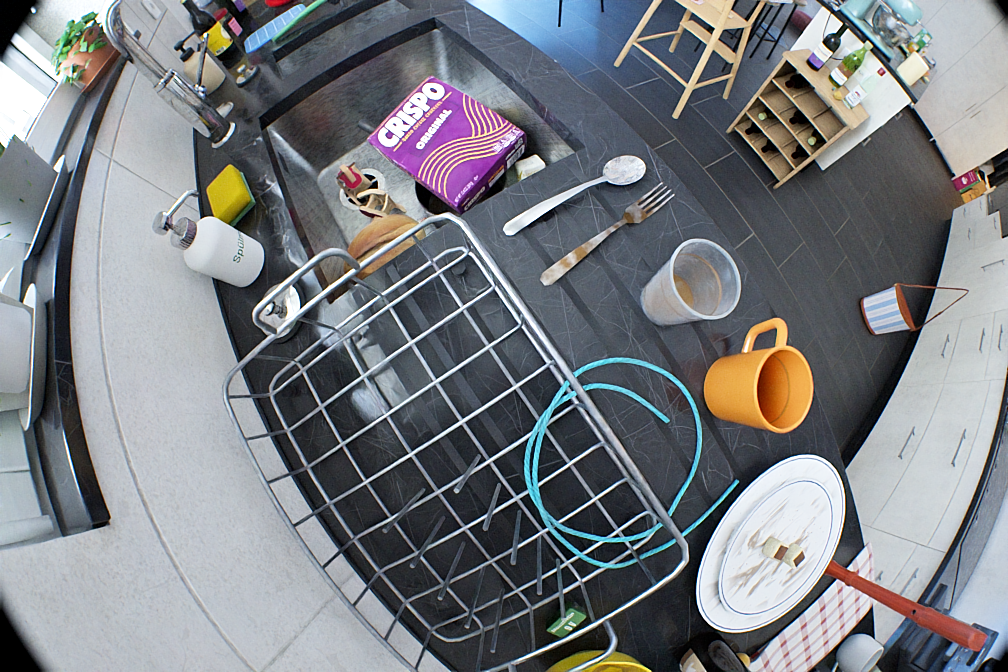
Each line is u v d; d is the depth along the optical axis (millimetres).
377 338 346
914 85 496
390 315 350
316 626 199
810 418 329
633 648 290
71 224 114
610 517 309
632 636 294
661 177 373
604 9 1560
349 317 332
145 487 136
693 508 318
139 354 188
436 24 445
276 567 214
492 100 509
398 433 322
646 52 1242
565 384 316
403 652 257
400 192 609
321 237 466
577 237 361
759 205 1338
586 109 388
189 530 155
